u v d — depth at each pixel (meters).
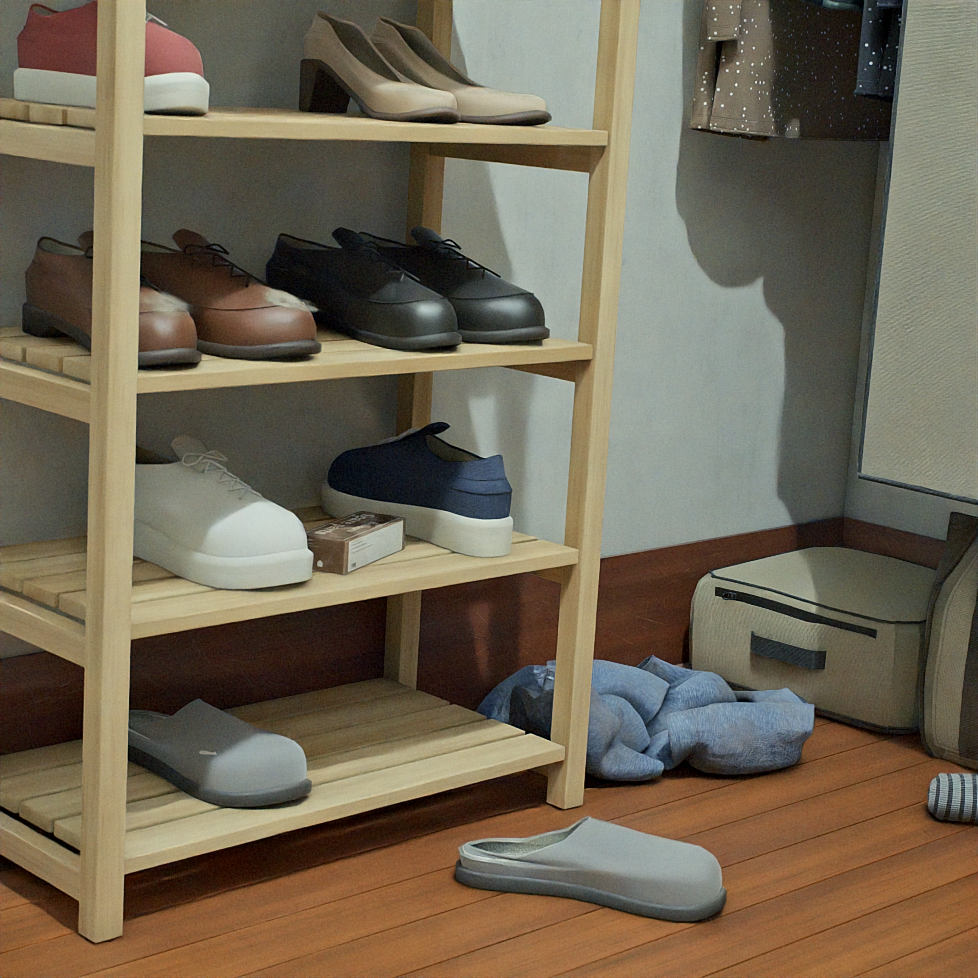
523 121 2.153
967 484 2.338
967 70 2.286
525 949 1.967
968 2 2.277
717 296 2.878
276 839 2.201
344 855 2.169
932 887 2.180
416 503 2.280
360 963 1.915
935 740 2.588
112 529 1.847
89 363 1.895
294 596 2.011
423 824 2.269
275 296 1.980
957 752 2.566
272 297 1.987
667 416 2.854
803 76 2.732
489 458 2.202
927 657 2.585
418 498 2.276
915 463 2.389
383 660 2.548
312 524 2.318
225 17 2.240
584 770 2.344
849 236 3.055
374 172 2.421
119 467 1.839
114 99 1.768
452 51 2.467
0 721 2.189
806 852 2.256
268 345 1.966
